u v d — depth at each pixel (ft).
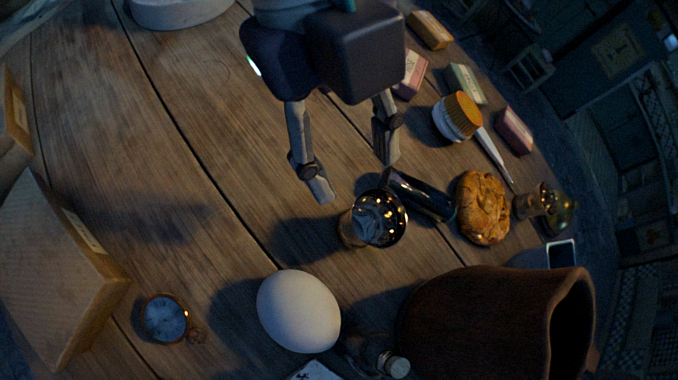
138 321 0.626
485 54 6.347
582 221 5.843
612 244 6.496
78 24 0.785
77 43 0.766
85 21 0.802
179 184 0.790
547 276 0.459
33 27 0.667
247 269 0.784
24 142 0.540
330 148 0.989
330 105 1.046
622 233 6.476
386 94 0.419
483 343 0.472
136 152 0.767
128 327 0.607
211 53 0.959
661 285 4.226
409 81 1.097
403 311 0.822
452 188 1.113
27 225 0.395
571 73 5.795
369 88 0.250
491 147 1.226
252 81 0.976
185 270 0.724
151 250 0.705
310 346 0.605
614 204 7.391
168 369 0.610
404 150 1.089
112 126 0.756
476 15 6.641
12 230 0.367
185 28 0.958
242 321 0.732
